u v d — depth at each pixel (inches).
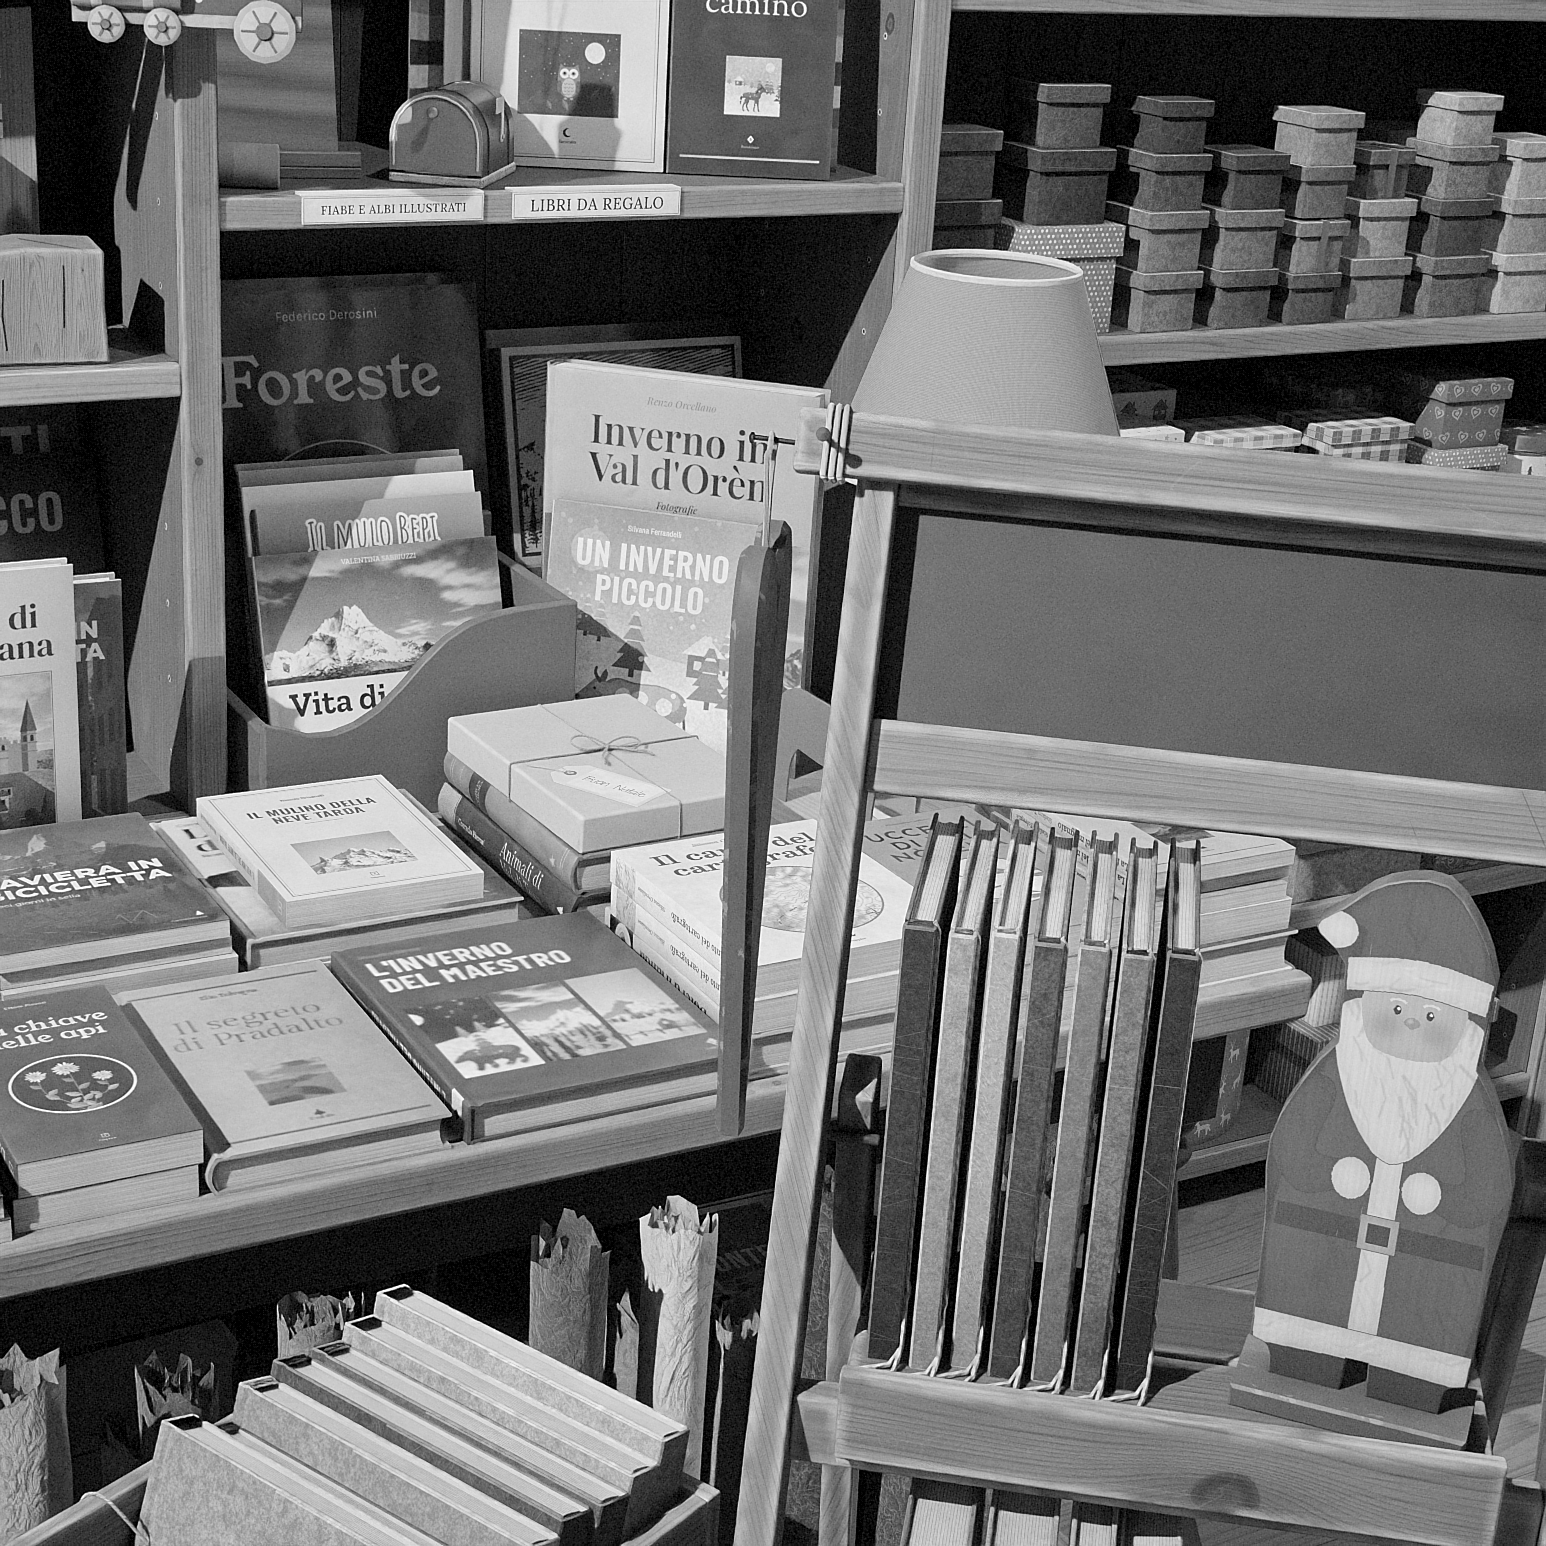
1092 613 50.46
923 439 49.80
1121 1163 47.94
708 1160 71.19
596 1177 69.50
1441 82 113.03
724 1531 73.59
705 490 86.99
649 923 73.04
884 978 70.15
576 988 70.61
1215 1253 110.60
